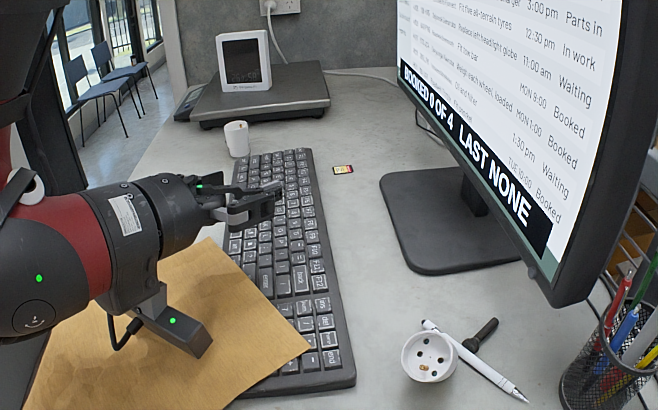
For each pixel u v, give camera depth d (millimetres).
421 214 519
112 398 298
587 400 272
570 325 355
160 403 302
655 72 154
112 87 2923
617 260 1196
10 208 186
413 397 313
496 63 312
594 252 225
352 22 1118
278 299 399
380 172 635
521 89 278
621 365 209
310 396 319
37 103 1598
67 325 368
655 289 389
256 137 766
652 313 223
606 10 160
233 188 372
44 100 1668
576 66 203
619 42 157
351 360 330
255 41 800
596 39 177
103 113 3512
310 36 1129
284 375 321
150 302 321
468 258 443
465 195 532
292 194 549
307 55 1161
